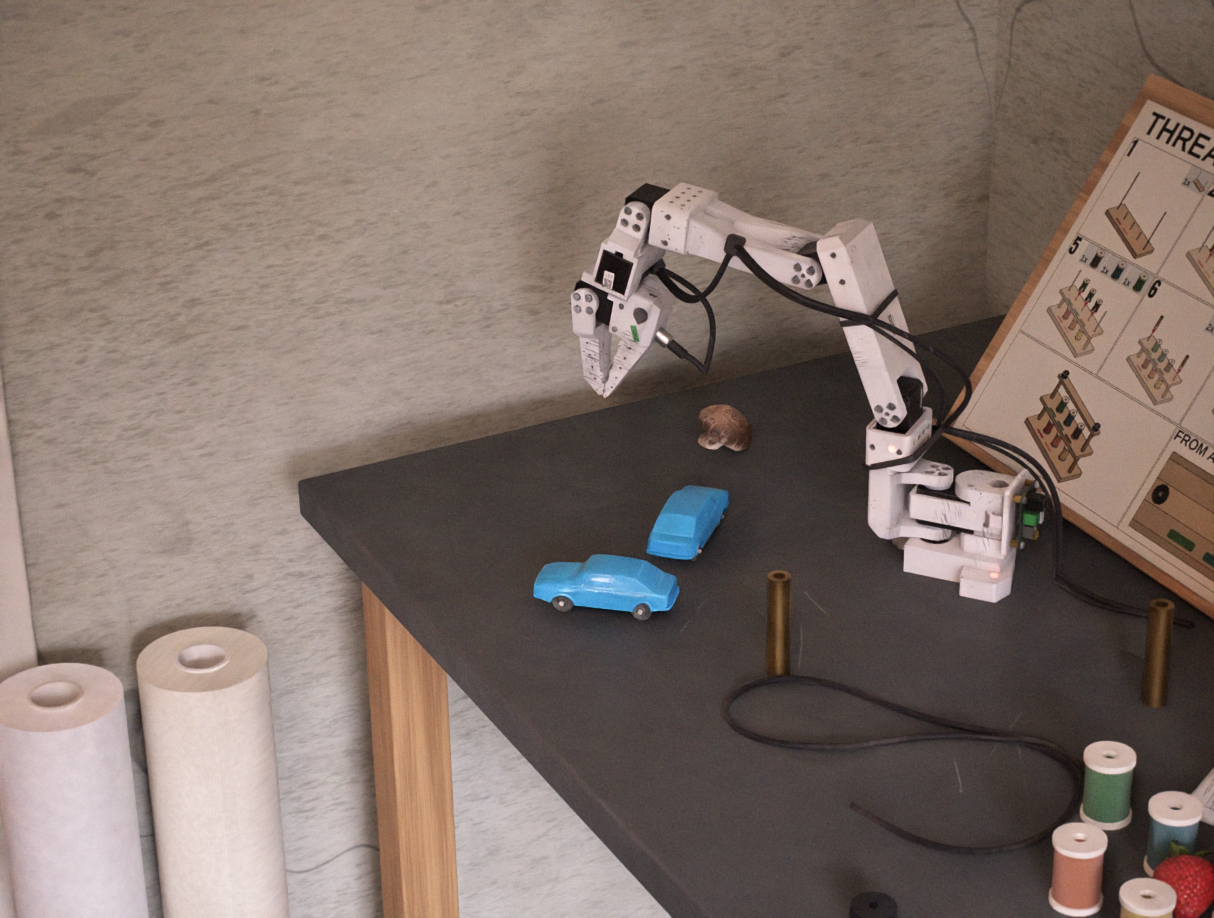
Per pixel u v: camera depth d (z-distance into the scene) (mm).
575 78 2252
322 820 2427
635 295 2016
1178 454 1999
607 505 2110
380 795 2259
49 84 2045
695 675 1879
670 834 1707
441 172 2228
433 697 2199
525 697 1857
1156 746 1788
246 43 2105
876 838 1699
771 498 2116
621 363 2056
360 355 2260
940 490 1981
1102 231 2137
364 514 2104
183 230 2142
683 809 1732
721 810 1730
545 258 2306
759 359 2453
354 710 2397
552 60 2235
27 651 2203
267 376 2227
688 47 2291
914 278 2499
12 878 2186
